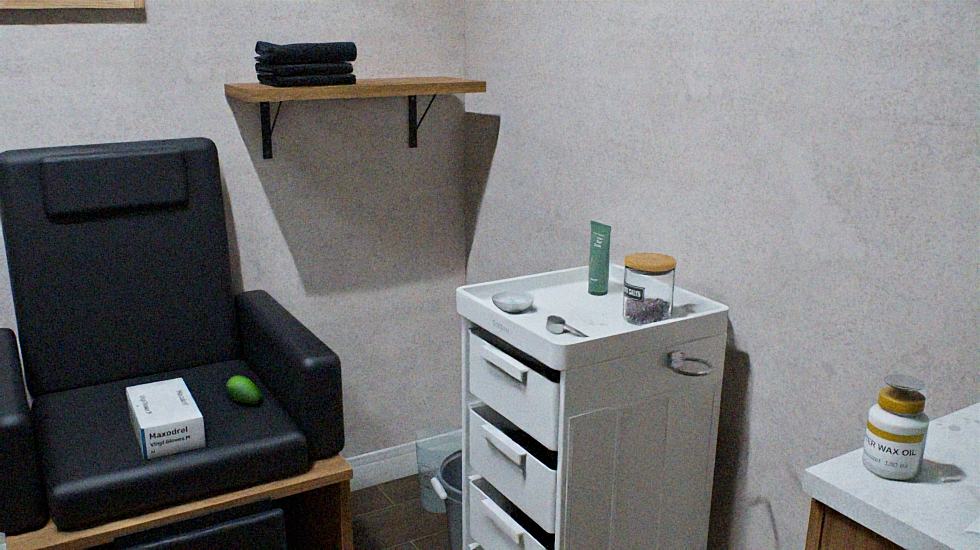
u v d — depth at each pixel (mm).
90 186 1952
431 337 2660
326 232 2400
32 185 1909
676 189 1804
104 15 1982
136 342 2053
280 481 1774
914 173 1333
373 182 2435
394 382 2632
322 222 2386
